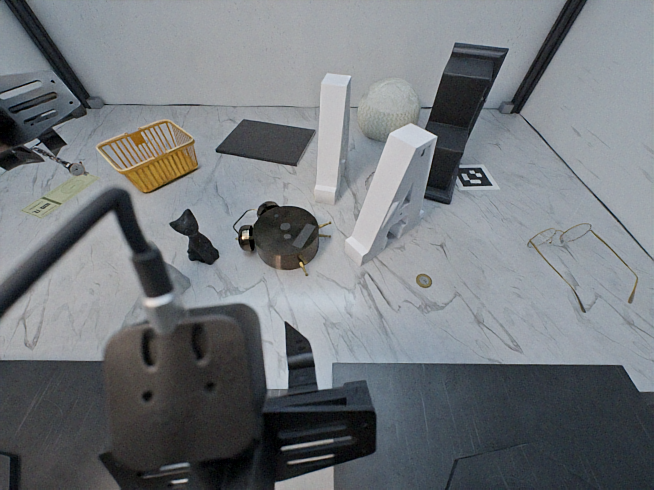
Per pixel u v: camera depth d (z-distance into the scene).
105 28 0.699
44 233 0.523
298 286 0.455
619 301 0.444
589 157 0.621
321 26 0.696
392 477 0.270
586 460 0.280
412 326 0.414
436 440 0.289
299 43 0.720
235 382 0.086
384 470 0.273
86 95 0.821
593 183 0.612
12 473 0.265
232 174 0.641
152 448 0.084
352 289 0.453
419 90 0.819
